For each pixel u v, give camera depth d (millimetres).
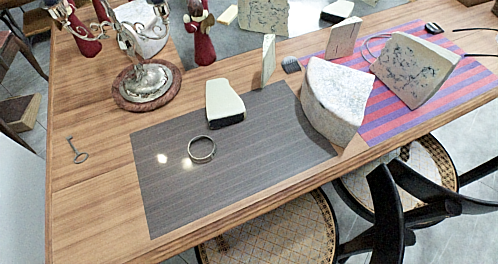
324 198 748
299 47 687
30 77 1705
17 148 584
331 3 809
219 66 647
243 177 473
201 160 480
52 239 413
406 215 572
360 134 523
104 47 699
